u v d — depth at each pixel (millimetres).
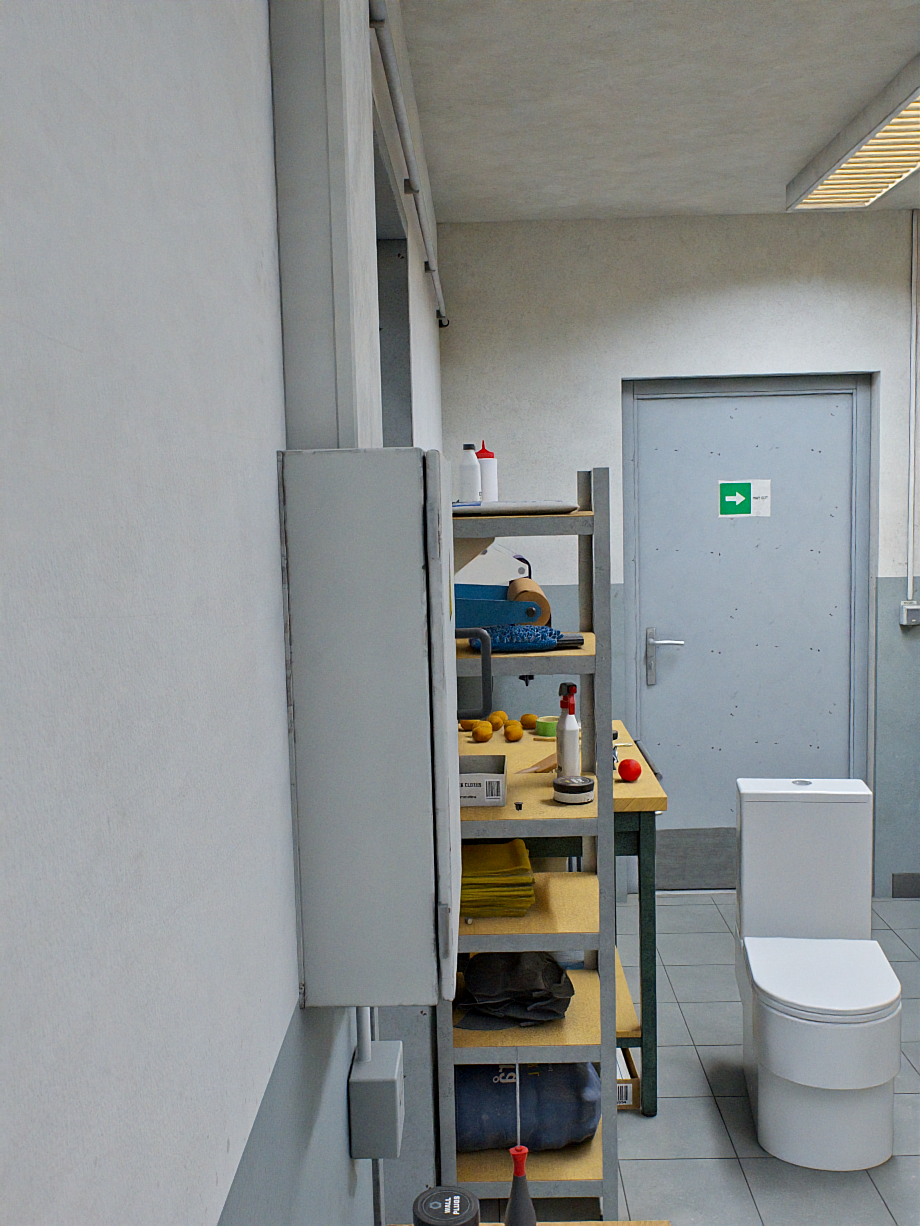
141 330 514
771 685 4790
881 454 4575
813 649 4773
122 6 498
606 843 2580
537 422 4582
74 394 427
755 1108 3069
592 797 2700
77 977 416
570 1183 2666
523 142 3486
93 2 459
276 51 859
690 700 4802
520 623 3091
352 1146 1170
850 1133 2867
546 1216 2729
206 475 630
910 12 2589
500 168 3761
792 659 4778
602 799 2570
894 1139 3011
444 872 880
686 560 4743
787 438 4686
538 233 4507
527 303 4535
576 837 3115
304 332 880
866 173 3623
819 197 3926
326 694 866
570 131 3390
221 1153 628
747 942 3195
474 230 4509
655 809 3040
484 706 1145
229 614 679
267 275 829
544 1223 1381
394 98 1897
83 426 436
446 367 4565
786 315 4525
